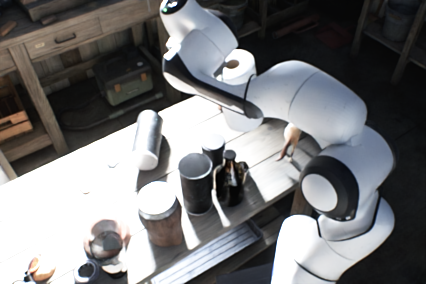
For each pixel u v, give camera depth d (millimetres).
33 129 2483
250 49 3324
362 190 674
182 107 1663
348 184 652
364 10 2910
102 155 1502
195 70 827
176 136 1556
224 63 1050
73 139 2704
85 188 1396
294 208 1743
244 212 1322
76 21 2093
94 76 3144
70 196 1383
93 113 2867
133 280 1179
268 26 3505
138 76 2827
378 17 3384
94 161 1483
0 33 1963
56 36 2102
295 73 722
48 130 2435
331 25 3415
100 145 1535
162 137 1554
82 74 3072
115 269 1124
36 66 2821
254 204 1342
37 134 2456
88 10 2116
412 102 2855
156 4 2326
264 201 1348
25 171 2533
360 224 714
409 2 2900
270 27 3528
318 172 666
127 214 1329
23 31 2000
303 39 3398
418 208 2280
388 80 3020
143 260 1220
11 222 1320
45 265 1198
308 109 697
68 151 2626
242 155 1484
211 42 840
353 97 686
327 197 662
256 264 2084
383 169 710
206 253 1892
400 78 2951
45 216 1332
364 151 696
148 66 2836
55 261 1215
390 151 735
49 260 1210
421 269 2043
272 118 1610
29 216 1334
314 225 827
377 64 3150
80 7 2138
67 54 2899
